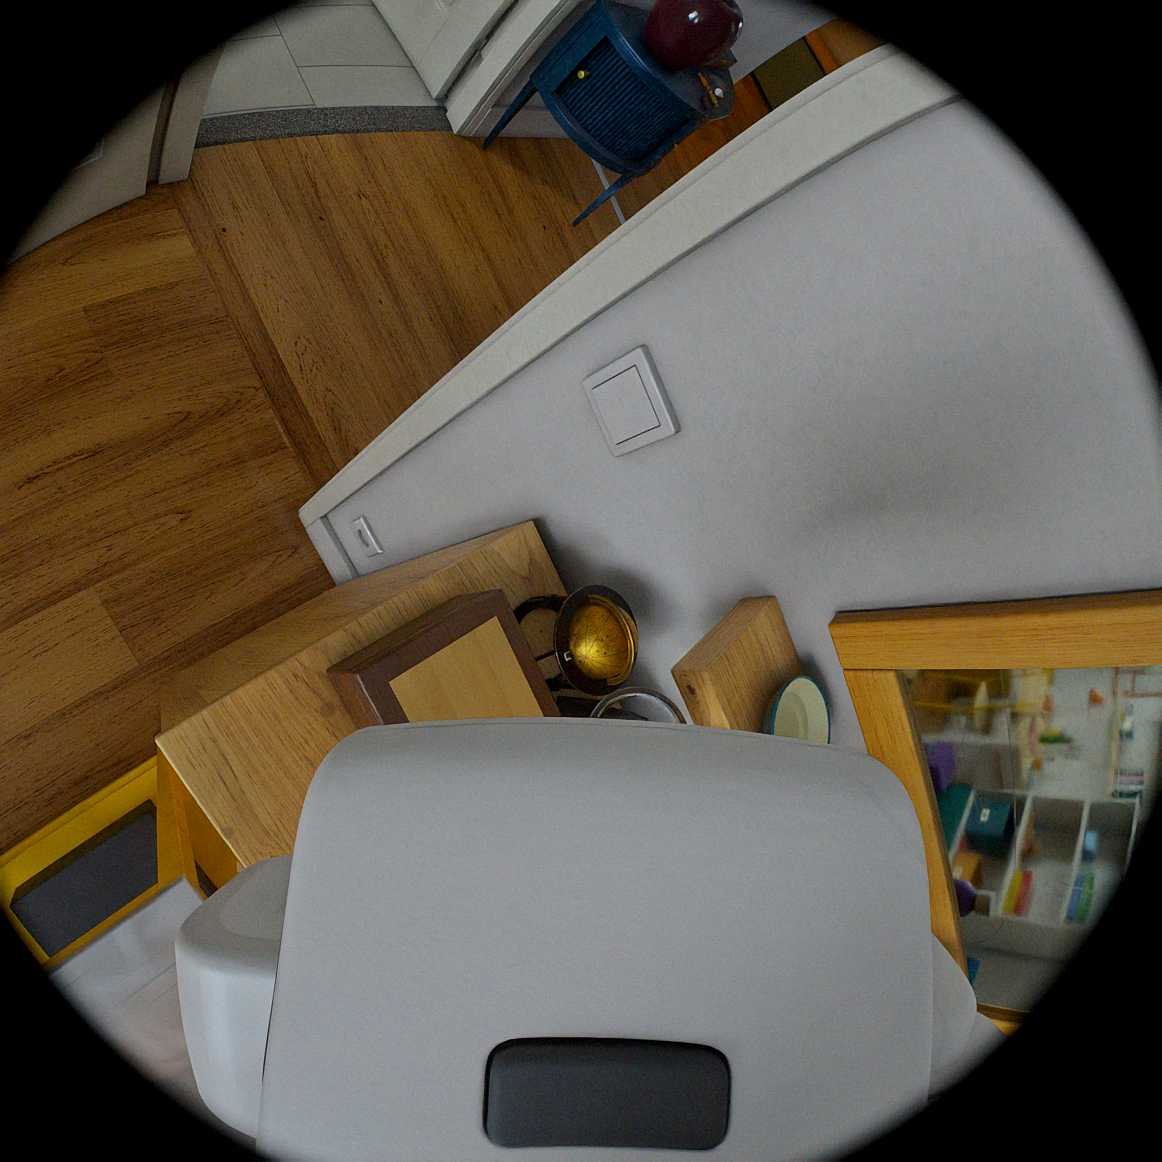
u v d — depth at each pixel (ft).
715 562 1.743
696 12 3.737
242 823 1.475
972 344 1.009
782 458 1.426
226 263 4.073
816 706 1.629
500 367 1.919
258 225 4.238
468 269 5.473
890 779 0.177
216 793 1.444
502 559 2.078
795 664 1.674
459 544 2.635
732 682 1.474
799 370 1.286
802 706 1.628
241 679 1.661
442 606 1.828
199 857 3.249
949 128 0.836
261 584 4.092
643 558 1.956
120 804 3.021
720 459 1.556
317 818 0.170
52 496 3.298
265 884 0.477
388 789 0.173
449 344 5.266
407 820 0.168
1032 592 1.136
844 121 0.921
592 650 1.762
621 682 1.932
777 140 1.020
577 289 1.545
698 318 1.397
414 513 3.009
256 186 4.236
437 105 5.392
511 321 1.805
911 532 1.279
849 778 0.175
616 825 0.165
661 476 1.729
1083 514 0.995
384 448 2.784
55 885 2.508
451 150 5.468
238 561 4.007
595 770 0.174
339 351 4.604
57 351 3.334
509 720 0.206
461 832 0.166
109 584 3.480
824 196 1.060
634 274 1.402
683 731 0.196
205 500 3.899
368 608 1.863
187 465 3.839
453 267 5.367
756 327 1.306
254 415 4.152
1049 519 1.049
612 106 4.771
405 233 5.070
